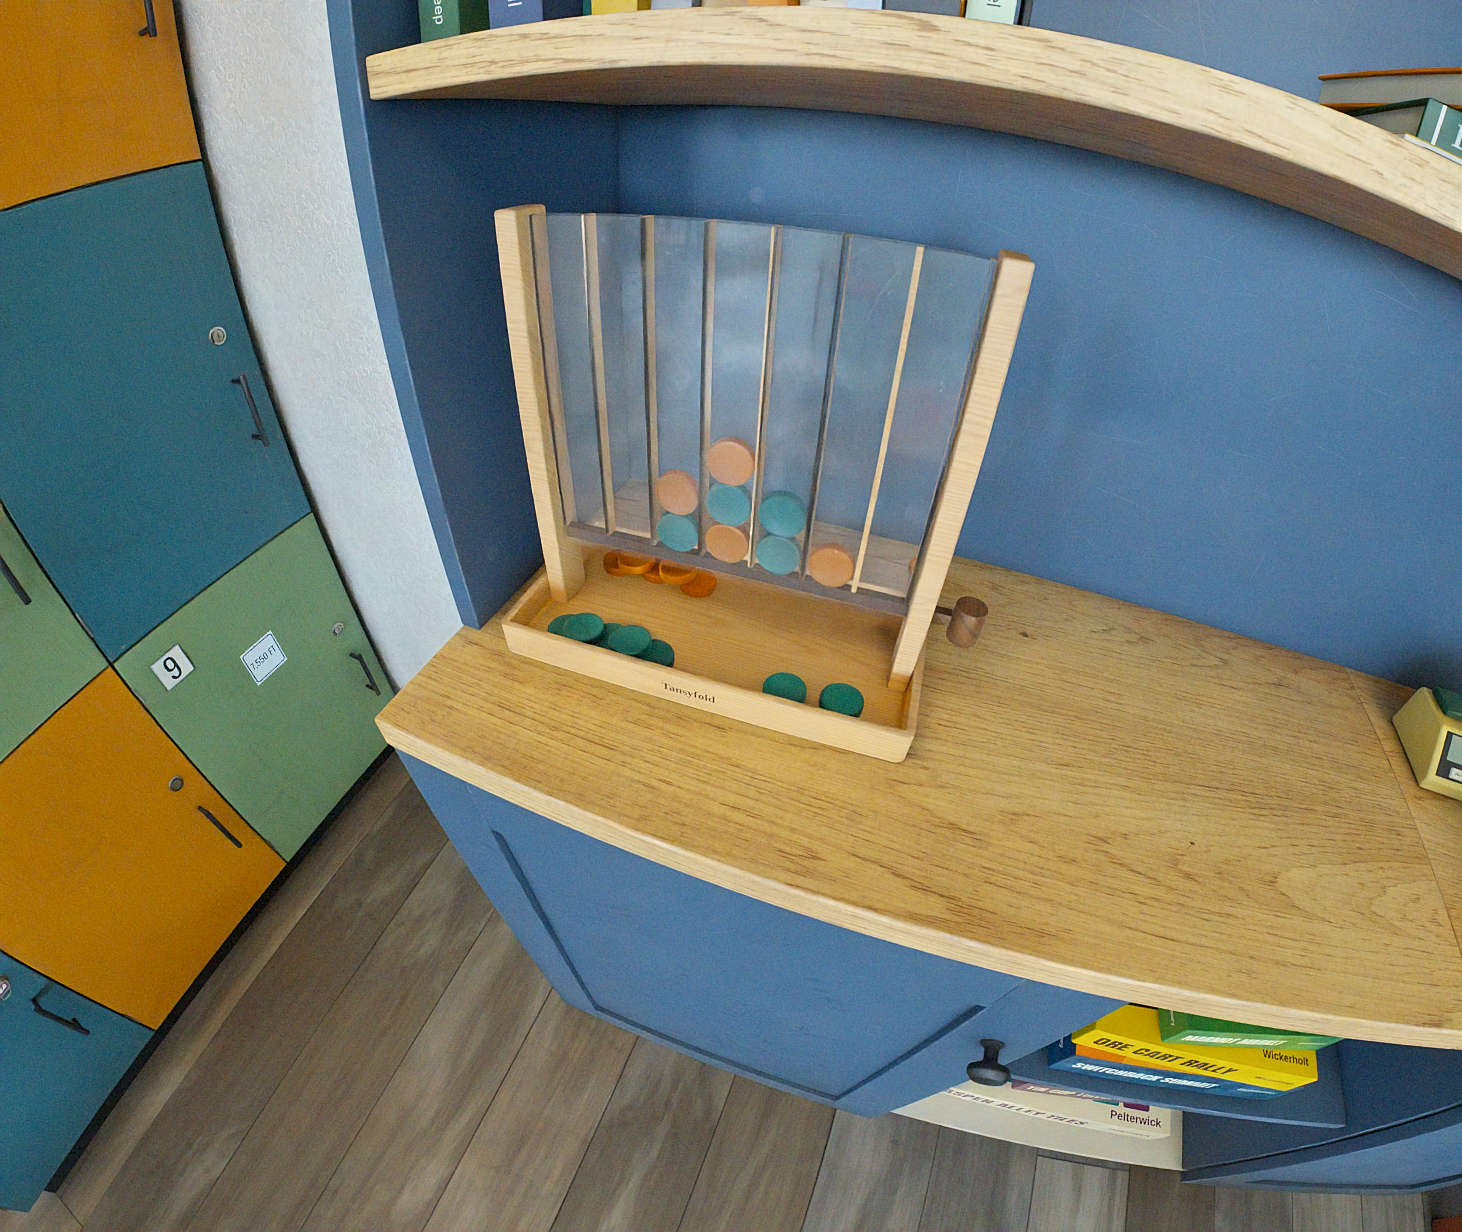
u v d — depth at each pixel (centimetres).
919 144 37.3
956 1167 77.7
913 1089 56.8
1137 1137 70.9
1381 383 33.7
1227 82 13.7
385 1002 91.9
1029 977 30.5
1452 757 35.0
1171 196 33.2
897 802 36.7
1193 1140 67.4
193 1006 83.2
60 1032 54.4
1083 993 30.5
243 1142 68.5
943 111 27.9
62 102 36.6
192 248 58.8
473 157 30.7
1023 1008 34.1
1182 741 40.8
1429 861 31.6
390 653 115.8
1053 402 45.4
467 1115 79.9
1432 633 42.0
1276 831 34.5
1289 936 28.8
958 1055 44.2
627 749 38.7
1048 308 41.2
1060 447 47.4
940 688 44.2
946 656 46.8
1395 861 31.8
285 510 86.4
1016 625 50.0
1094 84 15.4
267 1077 77.6
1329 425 37.3
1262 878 31.9
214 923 83.6
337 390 75.0
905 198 40.0
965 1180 76.0
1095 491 48.5
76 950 58.4
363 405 75.1
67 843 57.7
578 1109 83.1
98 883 62.4
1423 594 40.6
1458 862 31.0
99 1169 56.8
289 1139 71.0
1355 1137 42.4
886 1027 46.5
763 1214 72.7
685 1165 77.9
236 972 90.1
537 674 43.1
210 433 70.2
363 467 83.0
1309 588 45.3
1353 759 39.2
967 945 30.0
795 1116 84.5
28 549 49.4
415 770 42.4
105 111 41.4
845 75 19.3
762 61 18.4
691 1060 90.8
